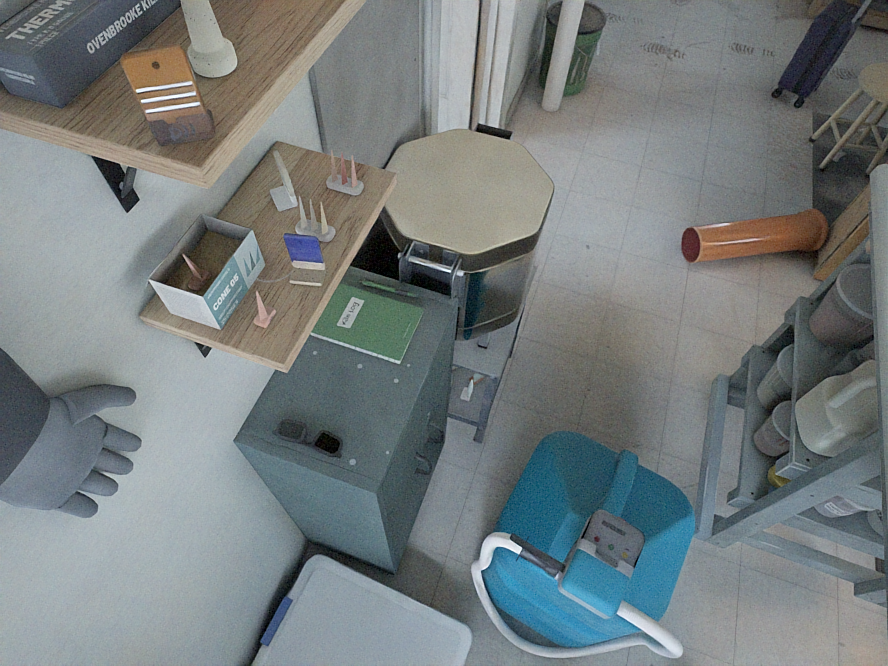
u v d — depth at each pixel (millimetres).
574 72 2995
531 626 1673
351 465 1051
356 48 1040
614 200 2692
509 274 1341
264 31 524
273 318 715
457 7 2347
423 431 1371
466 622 1711
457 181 1335
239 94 473
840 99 3168
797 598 1770
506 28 2392
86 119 451
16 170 506
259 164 866
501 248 1239
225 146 444
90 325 646
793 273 2479
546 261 2480
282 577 1647
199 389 909
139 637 966
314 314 723
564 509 1246
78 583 766
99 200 604
